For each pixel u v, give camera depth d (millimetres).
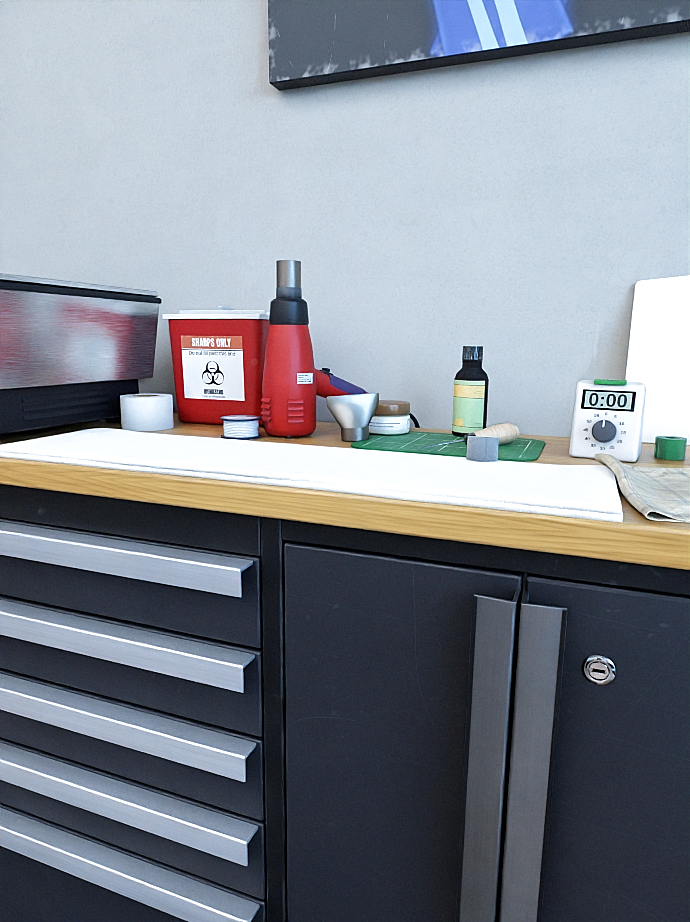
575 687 538
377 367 1085
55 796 772
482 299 1002
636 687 520
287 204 1092
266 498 603
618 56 878
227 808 707
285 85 1038
